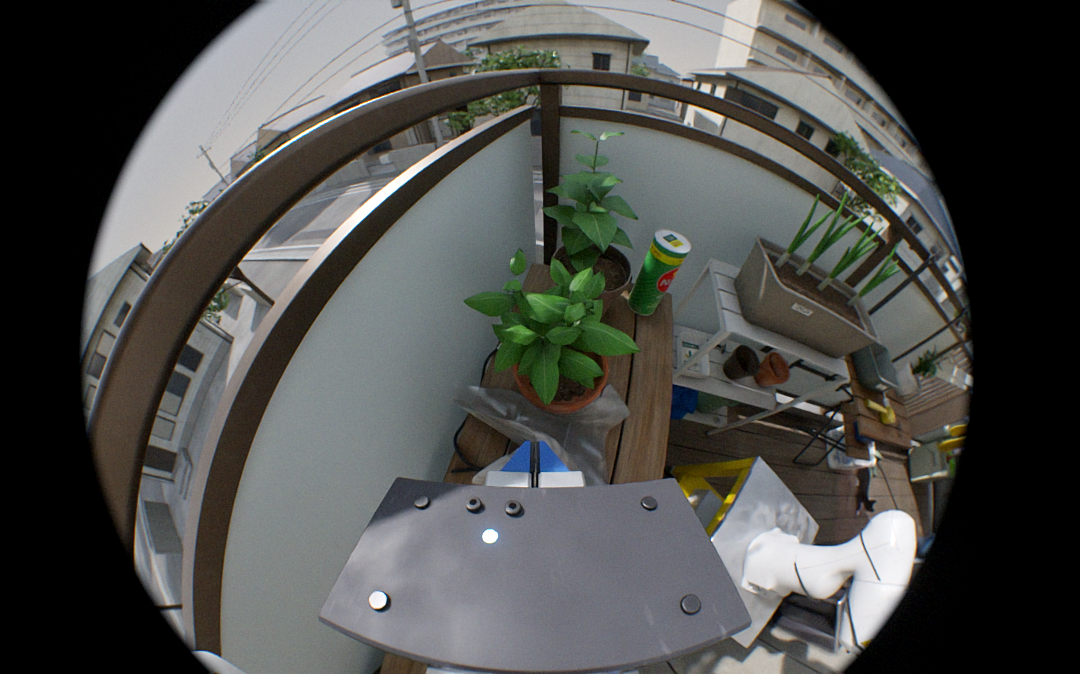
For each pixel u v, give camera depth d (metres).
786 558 0.239
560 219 0.298
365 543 0.058
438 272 0.287
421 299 0.270
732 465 0.539
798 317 0.322
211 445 0.071
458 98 0.158
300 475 0.144
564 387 0.325
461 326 0.389
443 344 0.348
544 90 0.316
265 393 0.106
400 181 0.179
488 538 0.066
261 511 0.102
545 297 0.222
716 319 0.720
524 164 0.437
